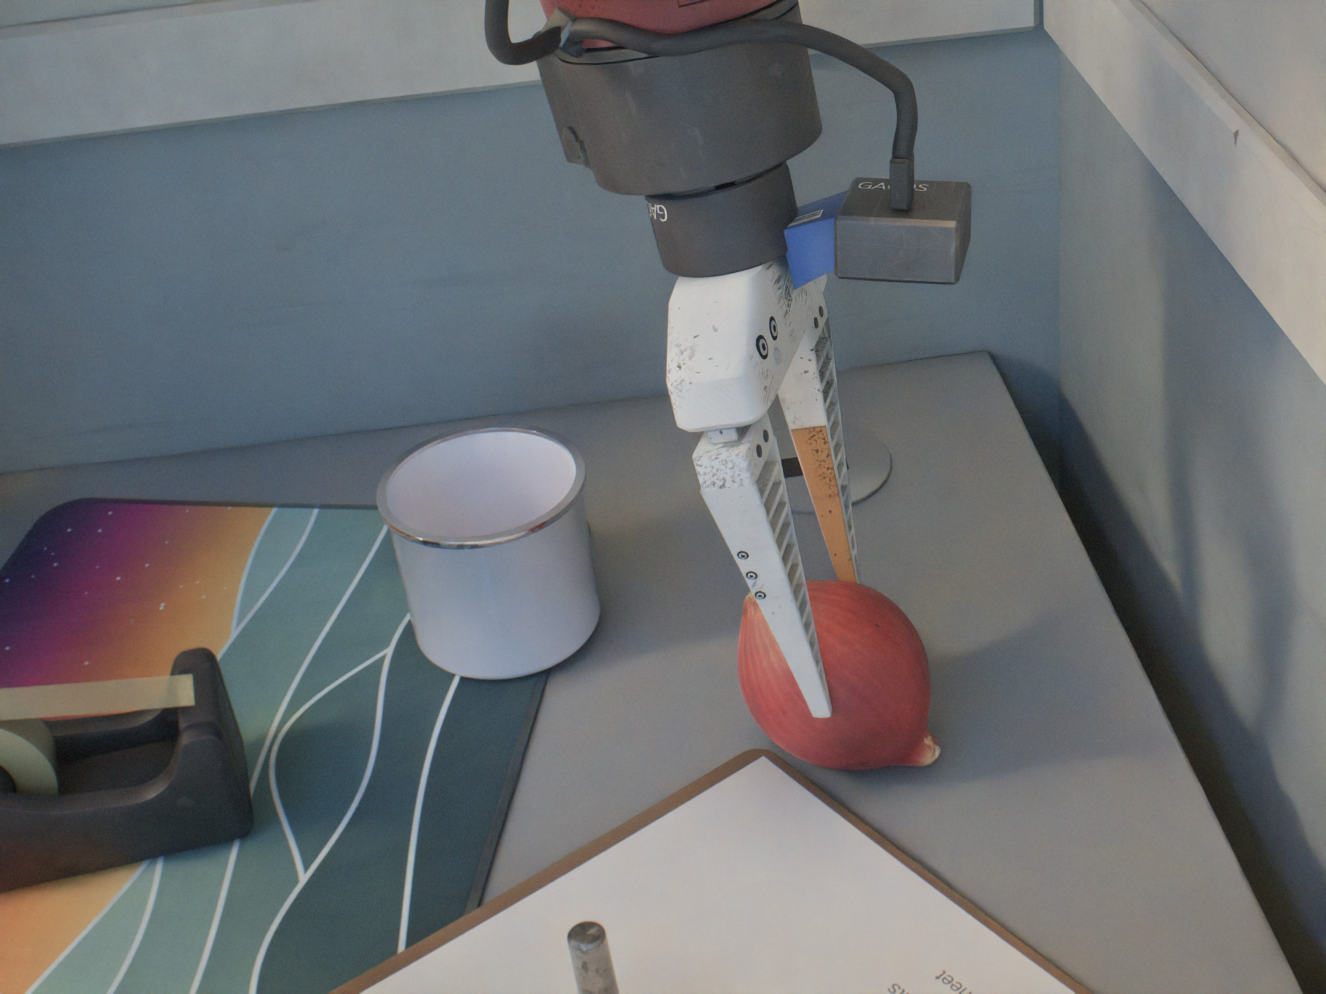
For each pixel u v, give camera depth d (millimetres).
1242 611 725
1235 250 650
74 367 862
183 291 859
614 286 910
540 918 603
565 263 899
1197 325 742
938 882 621
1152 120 730
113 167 825
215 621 762
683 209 596
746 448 574
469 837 645
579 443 896
